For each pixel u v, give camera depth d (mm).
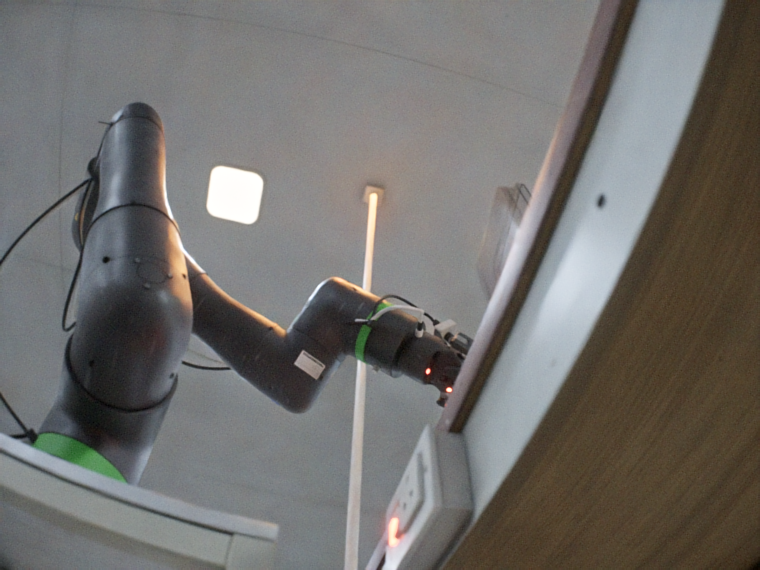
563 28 1693
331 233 2091
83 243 531
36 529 368
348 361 2400
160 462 2794
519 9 1666
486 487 355
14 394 2580
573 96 329
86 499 313
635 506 518
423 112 1859
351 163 1952
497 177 1980
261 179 1969
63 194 1975
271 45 1727
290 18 1681
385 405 2534
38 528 367
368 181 1987
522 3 1654
